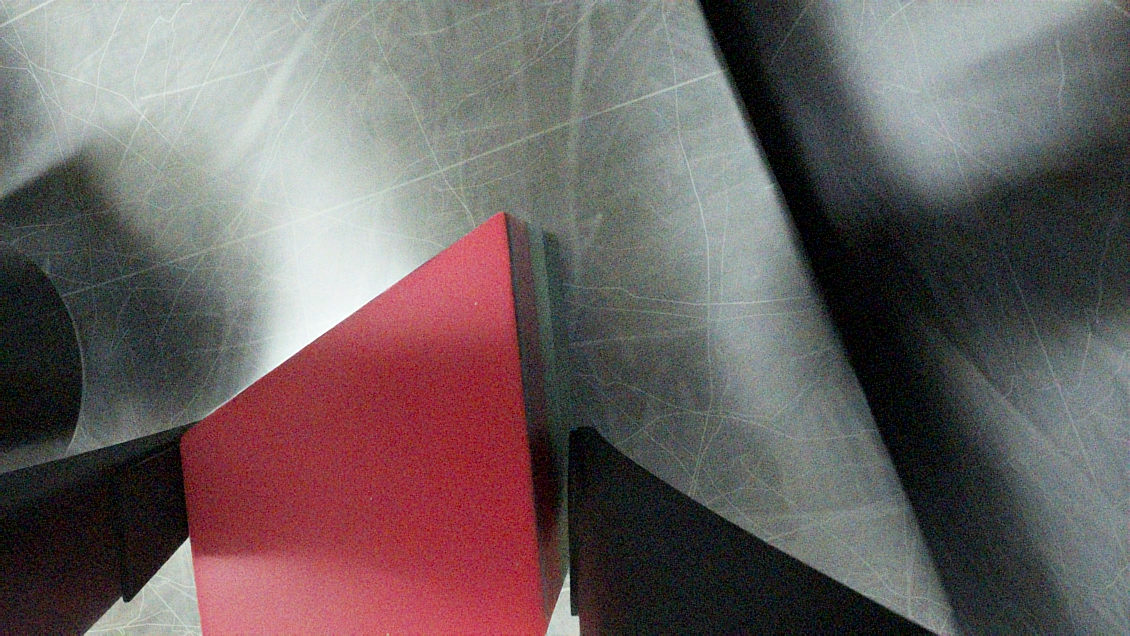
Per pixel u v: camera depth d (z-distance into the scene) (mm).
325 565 107
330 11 159
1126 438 86
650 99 151
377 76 159
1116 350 81
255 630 108
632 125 152
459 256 103
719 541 76
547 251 138
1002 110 84
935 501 184
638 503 87
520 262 109
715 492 152
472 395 103
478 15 155
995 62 81
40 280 158
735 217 150
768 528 151
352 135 160
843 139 142
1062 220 81
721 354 151
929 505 192
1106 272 77
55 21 168
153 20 165
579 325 155
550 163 154
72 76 168
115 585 96
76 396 159
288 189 162
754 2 162
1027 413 110
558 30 153
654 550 73
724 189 150
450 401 103
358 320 105
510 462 103
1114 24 61
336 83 160
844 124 138
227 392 165
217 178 164
